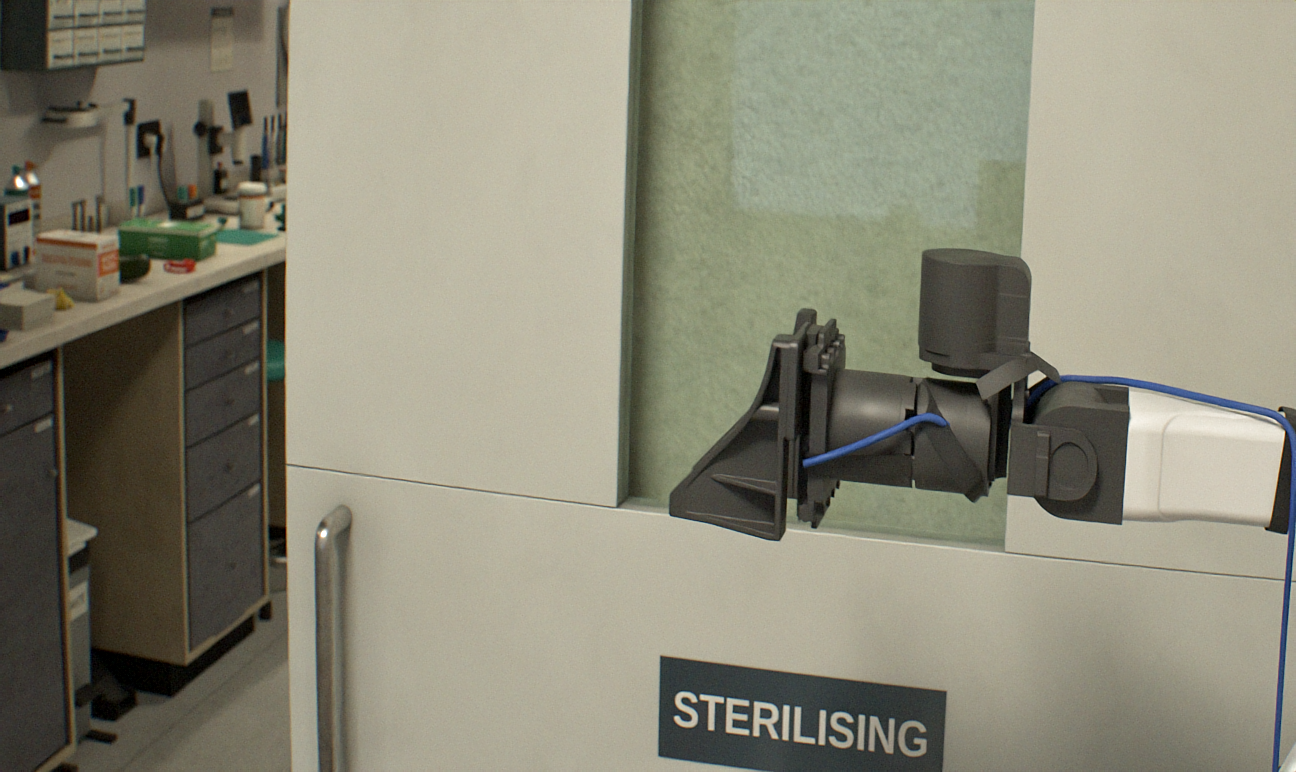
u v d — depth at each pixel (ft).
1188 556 4.494
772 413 3.553
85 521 14.240
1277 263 4.387
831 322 3.714
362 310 4.660
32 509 11.815
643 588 4.660
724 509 3.632
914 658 4.601
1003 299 3.577
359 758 4.810
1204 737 4.542
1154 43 4.360
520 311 4.611
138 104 16.274
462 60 4.553
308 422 4.713
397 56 4.571
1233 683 4.518
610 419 4.617
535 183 4.568
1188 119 4.372
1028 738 4.593
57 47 13.957
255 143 18.886
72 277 12.682
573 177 4.556
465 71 4.556
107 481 14.172
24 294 11.889
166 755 13.310
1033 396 3.755
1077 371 4.472
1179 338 4.435
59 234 12.822
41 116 14.569
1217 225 4.393
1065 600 4.541
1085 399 3.595
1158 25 4.354
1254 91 4.347
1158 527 4.494
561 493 4.655
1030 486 3.536
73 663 13.086
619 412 4.619
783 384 3.524
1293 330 4.401
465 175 4.587
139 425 14.079
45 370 11.933
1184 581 4.502
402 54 4.569
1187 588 4.503
